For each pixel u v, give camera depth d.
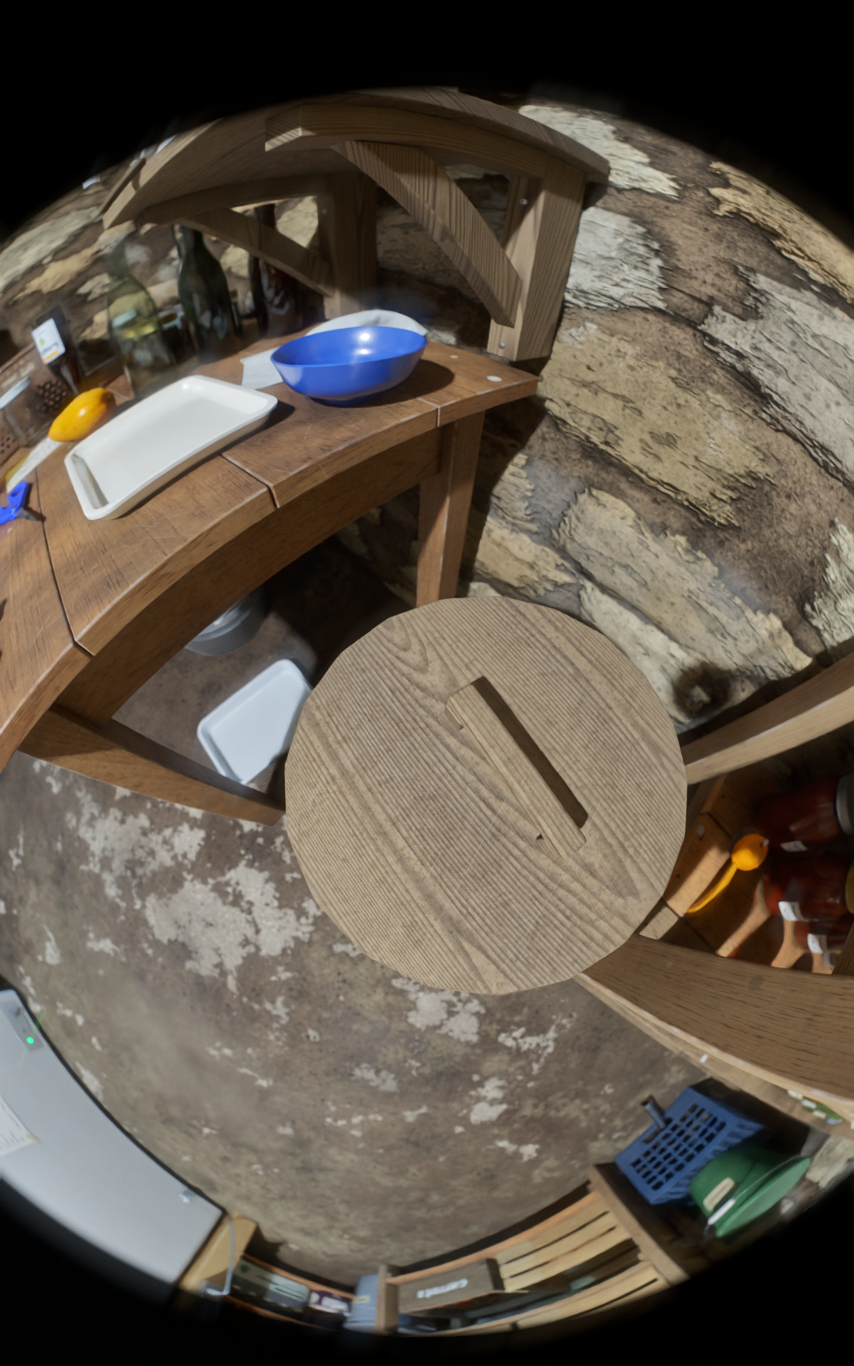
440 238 0.134
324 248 0.237
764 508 0.276
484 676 0.315
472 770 0.288
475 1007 0.725
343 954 0.765
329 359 0.259
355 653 0.319
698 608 0.421
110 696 0.285
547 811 0.245
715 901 0.354
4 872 0.720
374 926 0.246
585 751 0.296
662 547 0.405
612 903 0.253
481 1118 0.598
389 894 0.255
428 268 0.268
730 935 0.356
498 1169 0.512
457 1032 0.700
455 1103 0.619
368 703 0.304
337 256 0.249
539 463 0.471
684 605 0.437
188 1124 0.508
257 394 0.242
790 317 0.083
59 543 0.208
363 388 0.224
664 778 0.289
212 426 0.249
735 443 0.245
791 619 0.328
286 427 0.247
